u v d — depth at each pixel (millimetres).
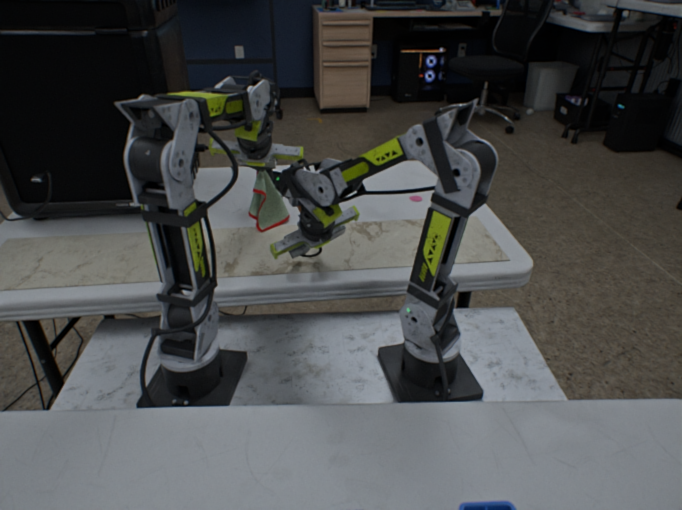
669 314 1883
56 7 928
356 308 1893
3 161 1057
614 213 2610
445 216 658
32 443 649
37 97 1005
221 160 3214
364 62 3902
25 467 619
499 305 1919
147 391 721
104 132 1057
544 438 662
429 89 4444
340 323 973
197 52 4284
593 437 665
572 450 647
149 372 856
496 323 978
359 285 980
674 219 2557
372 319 984
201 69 4360
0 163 1059
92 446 645
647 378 1599
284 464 624
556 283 2051
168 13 1101
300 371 861
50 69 981
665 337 1770
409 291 761
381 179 1410
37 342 1104
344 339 933
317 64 4087
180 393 796
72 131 1048
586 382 1580
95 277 969
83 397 807
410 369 810
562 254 2250
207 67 4358
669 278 2092
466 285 1013
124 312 946
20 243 1077
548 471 620
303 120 3992
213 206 1250
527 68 4758
